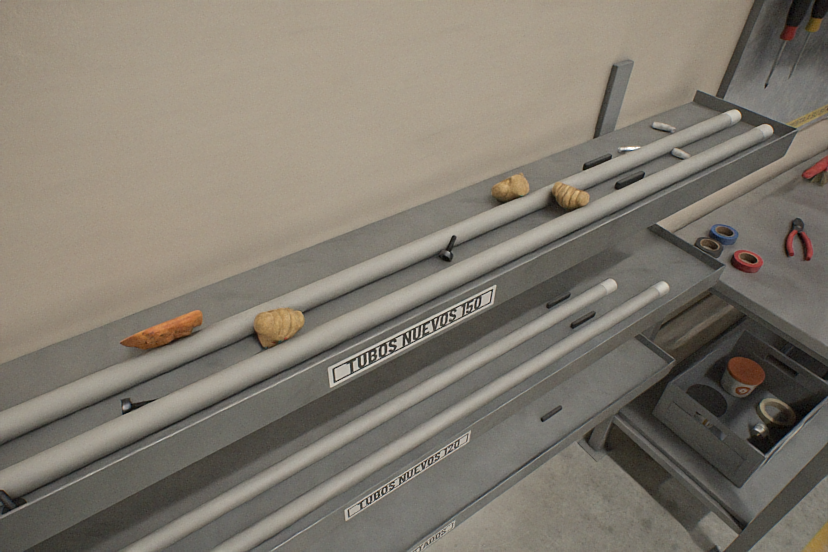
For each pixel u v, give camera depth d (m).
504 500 1.776
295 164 0.629
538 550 1.661
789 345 1.955
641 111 0.992
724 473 1.588
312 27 0.550
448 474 1.111
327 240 0.706
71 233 0.527
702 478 1.590
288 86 0.571
